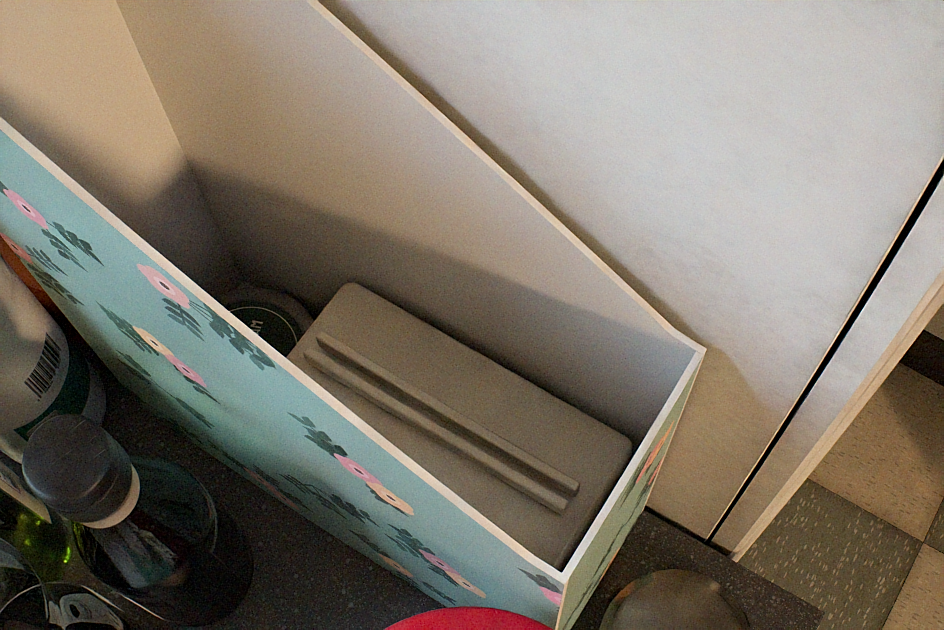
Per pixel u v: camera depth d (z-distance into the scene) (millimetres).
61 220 295
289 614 482
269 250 494
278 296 518
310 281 496
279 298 517
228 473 514
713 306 322
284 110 363
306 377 283
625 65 254
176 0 341
